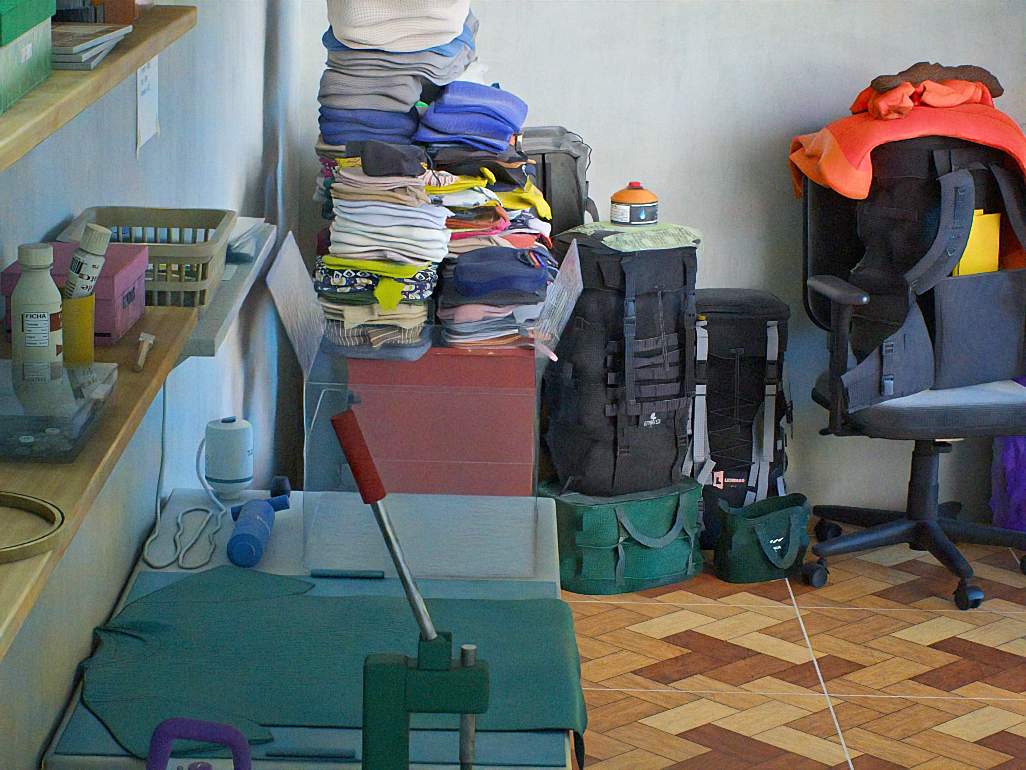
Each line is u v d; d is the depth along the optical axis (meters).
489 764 2.883
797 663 5.511
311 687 3.092
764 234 6.463
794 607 5.890
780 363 6.250
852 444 6.584
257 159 5.315
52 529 1.845
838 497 6.615
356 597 3.423
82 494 1.971
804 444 6.584
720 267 6.481
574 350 5.892
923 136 5.877
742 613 5.837
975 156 5.925
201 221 3.040
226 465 3.885
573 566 5.952
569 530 5.929
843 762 4.954
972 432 5.873
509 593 3.487
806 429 6.575
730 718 5.173
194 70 4.191
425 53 5.298
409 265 4.868
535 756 2.904
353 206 4.860
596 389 5.891
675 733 5.082
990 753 5.022
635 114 6.395
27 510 1.923
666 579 5.997
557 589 3.527
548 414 6.307
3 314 2.623
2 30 1.705
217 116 4.547
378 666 2.649
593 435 5.928
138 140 3.545
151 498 3.798
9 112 1.750
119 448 2.145
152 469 3.801
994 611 5.901
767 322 6.187
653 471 6.017
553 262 5.000
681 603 5.897
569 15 6.341
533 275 4.856
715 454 6.244
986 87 6.076
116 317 2.494
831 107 6.392
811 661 5.526
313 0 6.332
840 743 5.053
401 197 4.848
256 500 3.734
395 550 2.633
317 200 5.319
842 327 5.866
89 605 3.236
